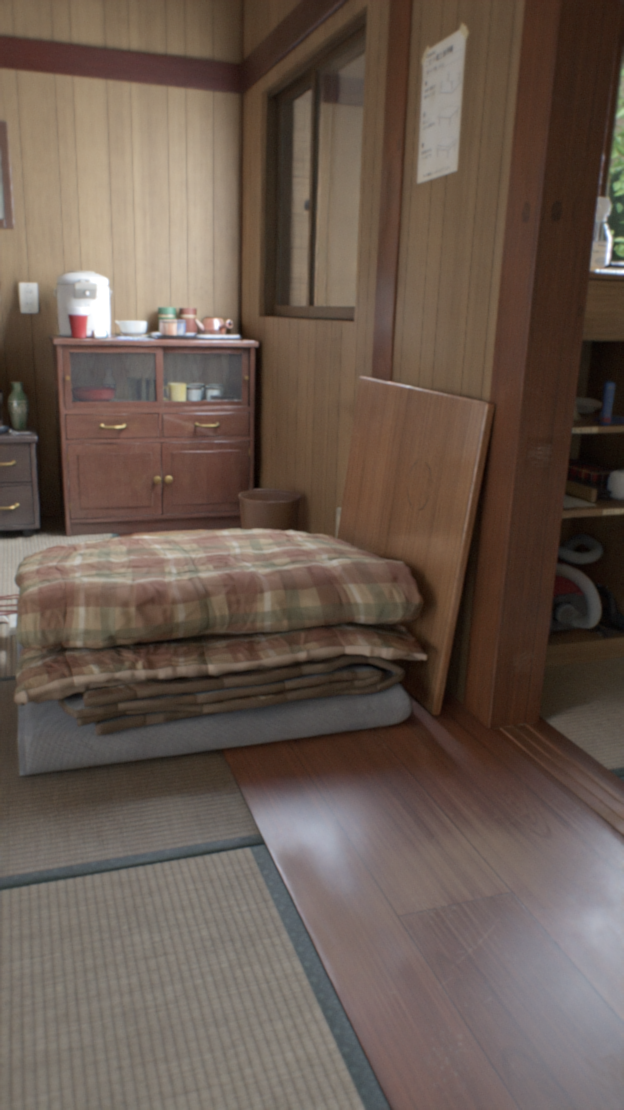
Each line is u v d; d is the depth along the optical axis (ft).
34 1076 3.516
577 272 5.713
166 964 4.130
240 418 11.920
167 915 4.462
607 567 8.387
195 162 12.048
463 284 6.532
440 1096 3.473
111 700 5.714
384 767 5.963
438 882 4.775
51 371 12.212
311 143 9.785
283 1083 3.514
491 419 6.169
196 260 12.414
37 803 5.428
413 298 7.353
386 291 7.807
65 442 11.265
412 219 7.277
